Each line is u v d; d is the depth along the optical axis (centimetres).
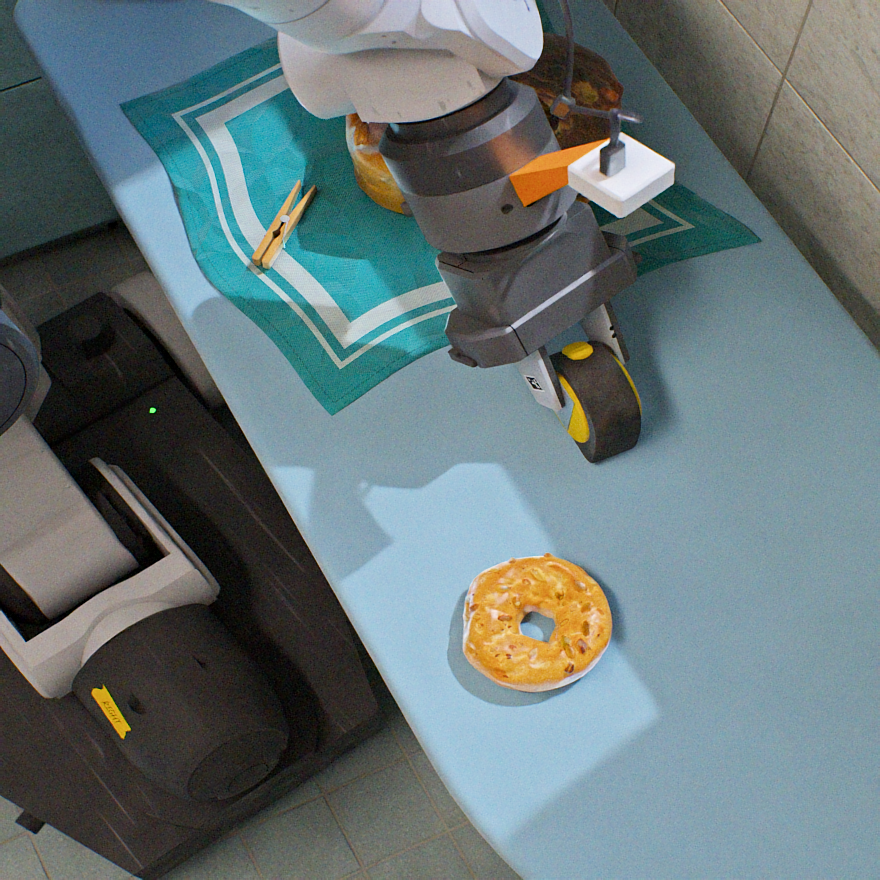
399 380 98.2
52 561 148.9
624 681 89.5
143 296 178.5
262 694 145.2
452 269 86.3
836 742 88.0
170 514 169.3
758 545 93.3
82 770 156.9
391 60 77.5
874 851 85.3
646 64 109.4
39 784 156.3
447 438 96.4
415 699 89.1
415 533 93.6
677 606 91.6
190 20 111.1
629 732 88.2
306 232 103.1
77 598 153.2
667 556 93.0
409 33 70.8
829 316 100.3
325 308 100.5
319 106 80.6
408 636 90.7
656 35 120.5
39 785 156.2
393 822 171.0
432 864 169.0
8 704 159.9
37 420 172.0
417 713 88.8
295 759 155.5
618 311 100.5
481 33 72.5
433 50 76.6
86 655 146.7
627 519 94.0
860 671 89.8
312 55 78.6
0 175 173.6
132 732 142.5
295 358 98.8
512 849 85.4
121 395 174.2
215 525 168.8
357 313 100.3
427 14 70.4
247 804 158.2
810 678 89.6
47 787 156.2
